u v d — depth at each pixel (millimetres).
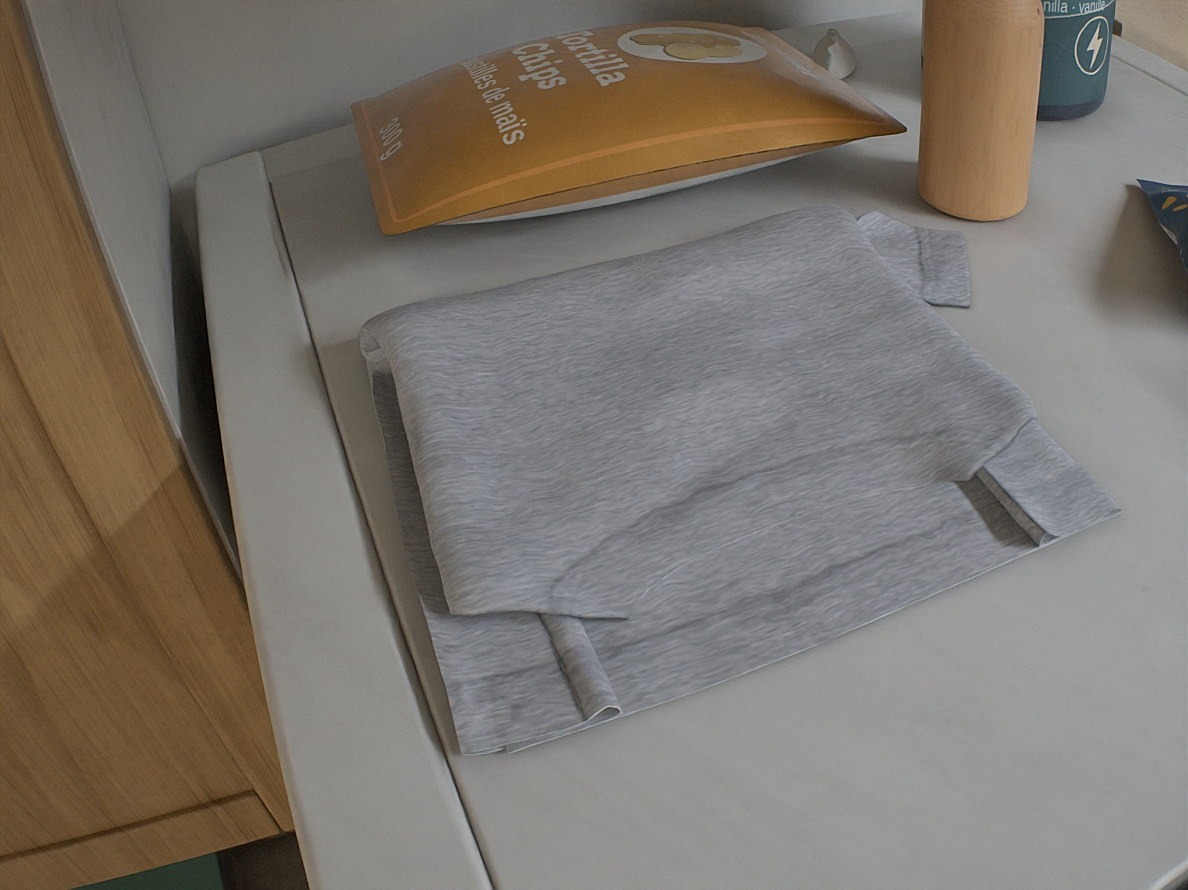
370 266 500
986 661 286
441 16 670
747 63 502
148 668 493
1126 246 451
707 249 444
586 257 483
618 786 272
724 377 389
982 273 442
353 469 386
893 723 275
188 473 436
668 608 315
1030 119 441
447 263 493
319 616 329
